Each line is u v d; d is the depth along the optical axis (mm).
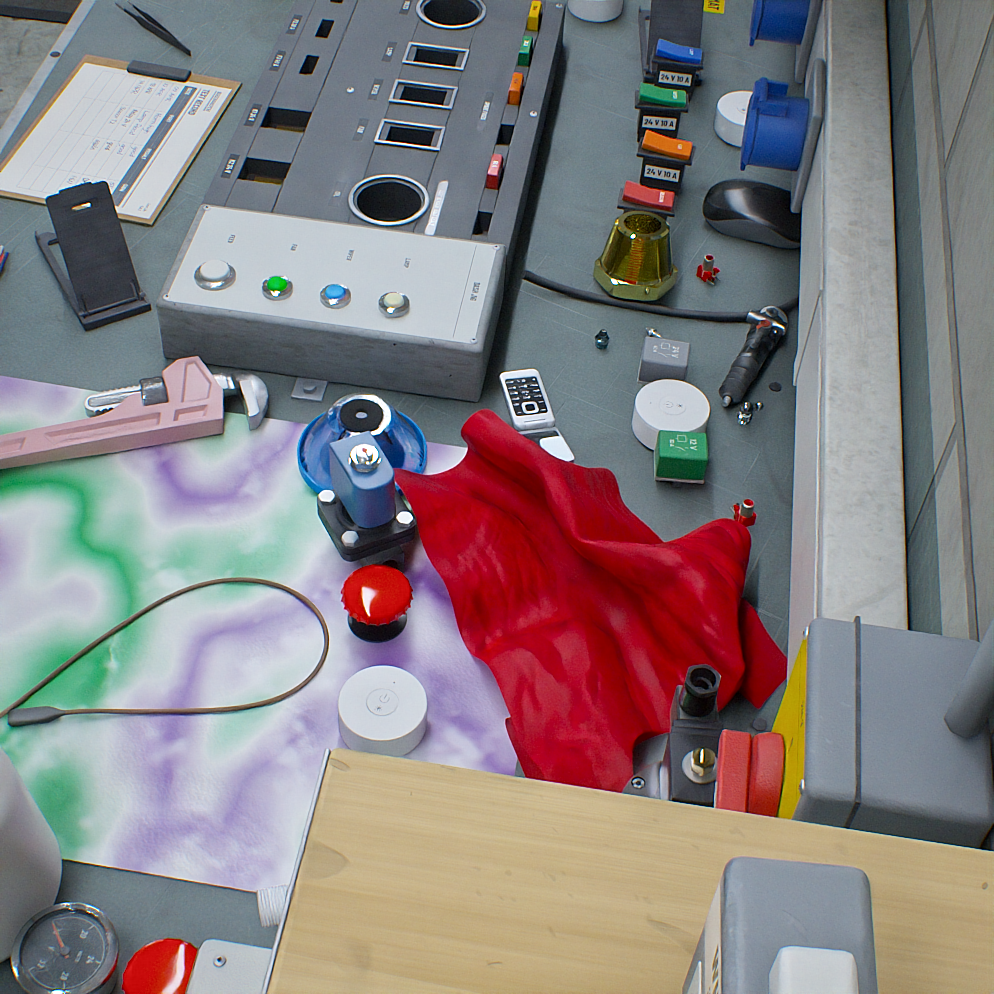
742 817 309
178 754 951
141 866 899
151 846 908
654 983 285
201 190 1322
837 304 960
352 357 1149
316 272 1170
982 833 591
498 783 311
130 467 1106
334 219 1233
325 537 1071
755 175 1375
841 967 223
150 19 1485
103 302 1208
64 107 1388
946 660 633
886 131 1087
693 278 1276
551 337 1220
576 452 1139
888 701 619
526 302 1246
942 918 296
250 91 1423
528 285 1260
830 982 221
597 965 286
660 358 1156
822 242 1019
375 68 1377
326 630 1015
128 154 1346
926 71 994
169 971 823
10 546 1053
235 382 1142
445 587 1047
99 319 1198
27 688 977
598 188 1351
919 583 796
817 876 243
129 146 1354
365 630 1017
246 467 1111
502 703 987
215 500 1089
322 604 1033
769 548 1086
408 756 958
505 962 286
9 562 1043
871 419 894
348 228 1207
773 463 1141
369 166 1281
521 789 311
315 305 1146
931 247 894
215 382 1134
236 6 1518
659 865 301
